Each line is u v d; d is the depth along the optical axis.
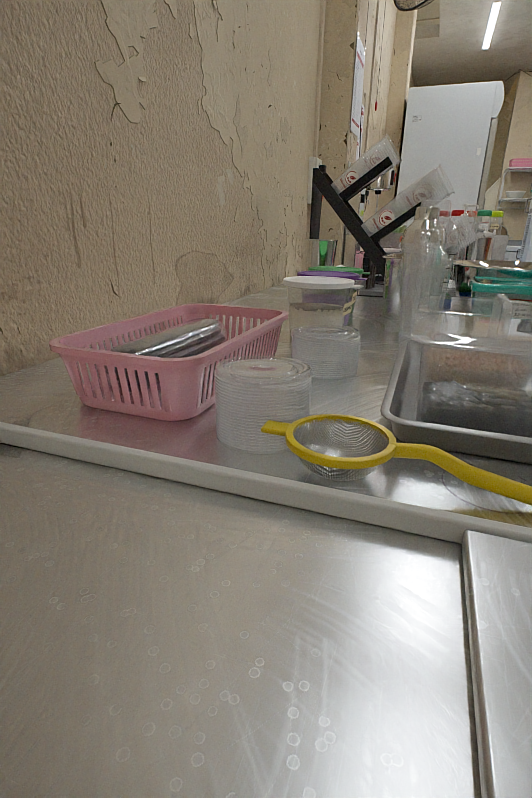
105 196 0.763
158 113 0.869
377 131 3.457
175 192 0.961
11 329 0.625
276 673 0.210
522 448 0.397
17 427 0.416
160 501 0.340
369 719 0.191
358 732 0.186
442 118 3.577
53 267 0.679
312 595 0.256
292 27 1.469
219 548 0.291
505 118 6.183
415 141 3.690
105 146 0.747
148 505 0.335
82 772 0.171
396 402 0.501
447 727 0.189
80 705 0.194
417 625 0.237
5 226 0.595
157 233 0.920
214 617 0.240
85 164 0.711
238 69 1.152
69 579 0.263
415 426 0.411
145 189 0.863
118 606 0.245
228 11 1.064
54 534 0.301
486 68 5.159
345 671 0.212
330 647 0.224
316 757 0.177
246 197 1.314
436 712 0.195
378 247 1.474
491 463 0.407
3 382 0.589
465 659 0.219
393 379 0.535
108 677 0.207
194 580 0.265
